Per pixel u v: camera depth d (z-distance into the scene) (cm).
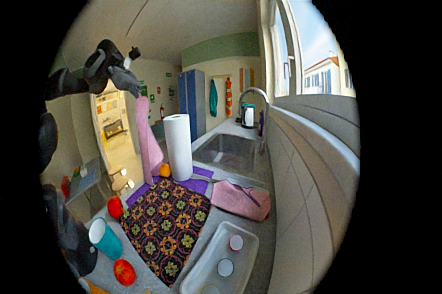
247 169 73.7
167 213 28.6
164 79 315.9
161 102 328.5
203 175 44.9
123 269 8.6
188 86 208.7
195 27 135.0
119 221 21.5
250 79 166.8
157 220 26.0
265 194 28.1
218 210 29.7
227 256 17.1
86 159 126.9
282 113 28.3
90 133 133.7
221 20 110.8
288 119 21.9
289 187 18.9
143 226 23.4
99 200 111.7
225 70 189.8
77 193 37.1
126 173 194.1
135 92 28.3
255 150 61.8
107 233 12.0
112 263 10.1
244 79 174.2
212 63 199.6
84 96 98.6
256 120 188.1
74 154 75.6
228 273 12.0
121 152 295.9
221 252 18.2
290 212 14.5
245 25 109.7
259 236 19.5
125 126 614.7
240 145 86.8
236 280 11.5
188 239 22.0
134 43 131.0
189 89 209.9
